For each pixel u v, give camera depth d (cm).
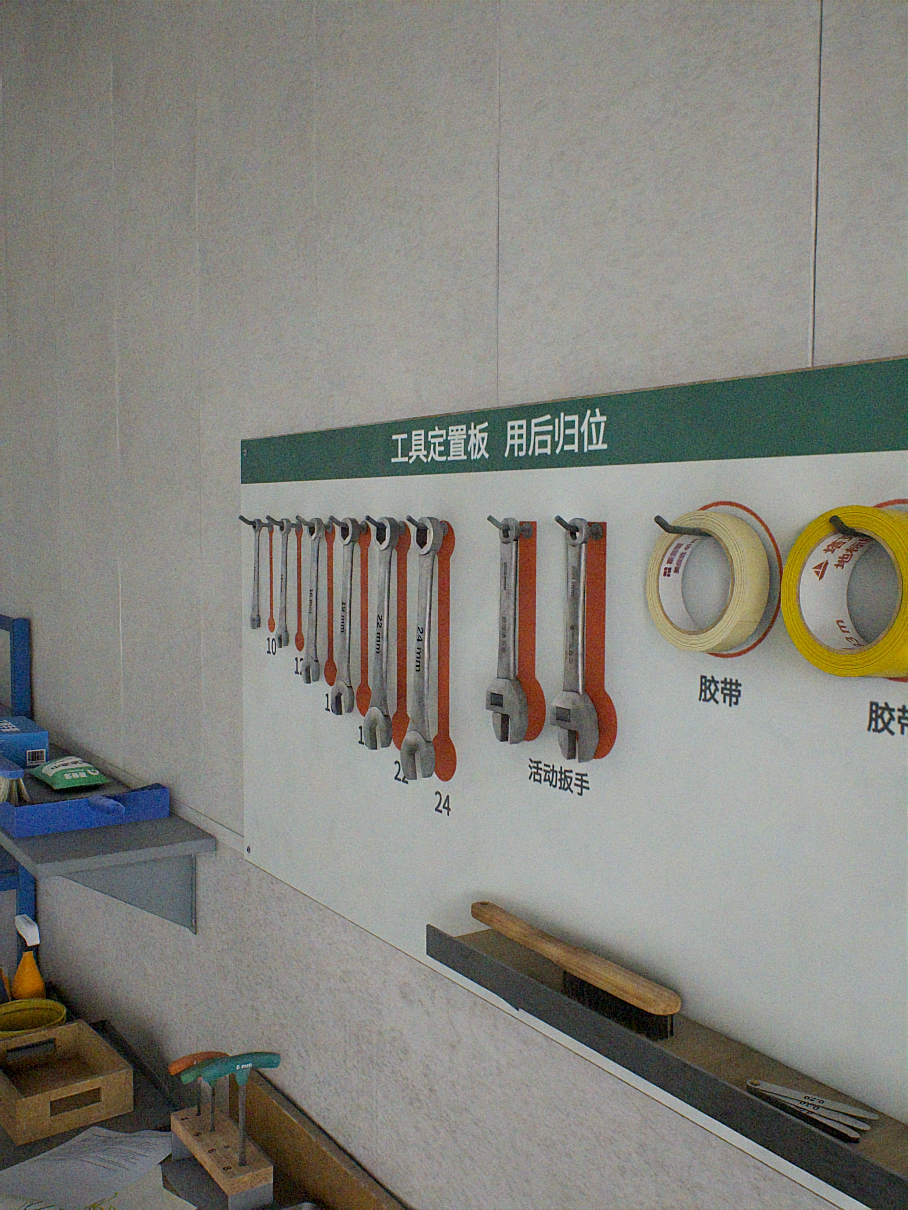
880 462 80.4
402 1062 140.3
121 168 210.7
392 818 136.3
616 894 104.5
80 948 249.7
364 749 141.2
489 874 120.6
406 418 130.9
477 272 121.8
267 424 164.7
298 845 156.9
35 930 248.3
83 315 232.1
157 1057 212.1
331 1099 156.0
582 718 102.9
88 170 226.2
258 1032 174.8
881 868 81.5
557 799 110.9
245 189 167.8
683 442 95.7
